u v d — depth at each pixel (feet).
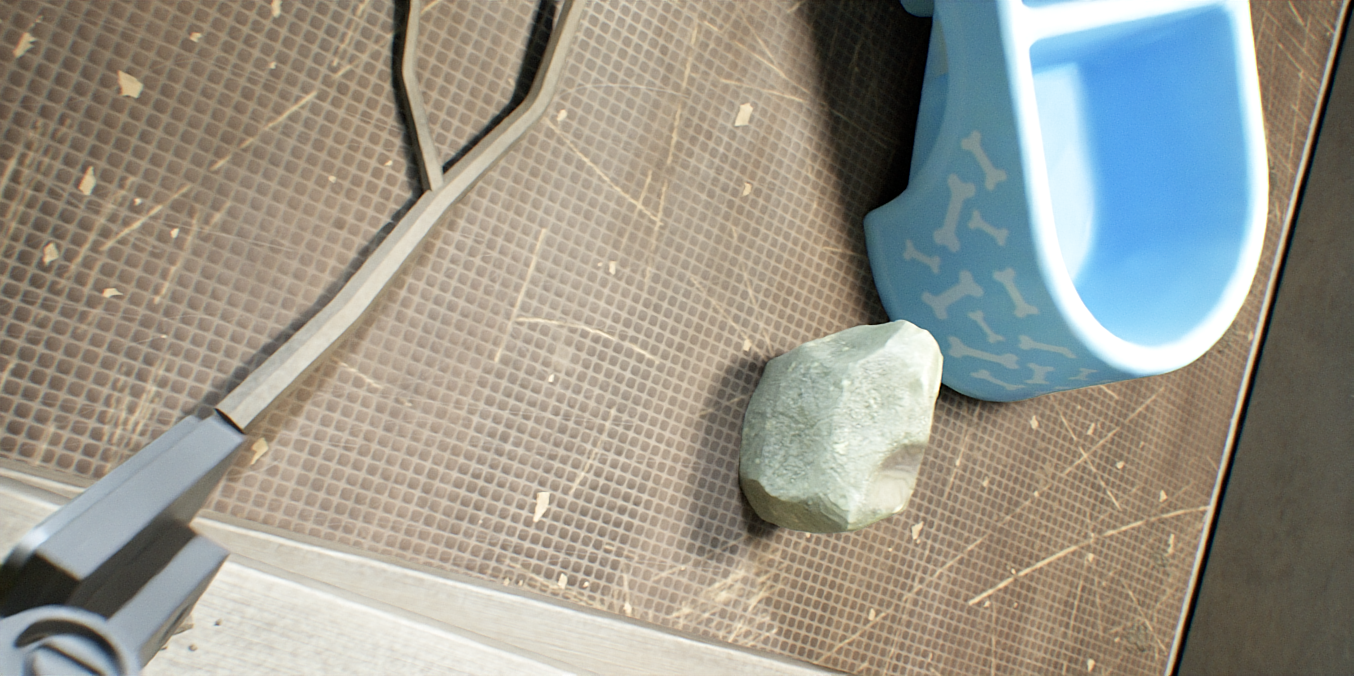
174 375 1.096
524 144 1.283
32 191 1.026
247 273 1.129
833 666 1.564
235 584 0.997
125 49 1.062
